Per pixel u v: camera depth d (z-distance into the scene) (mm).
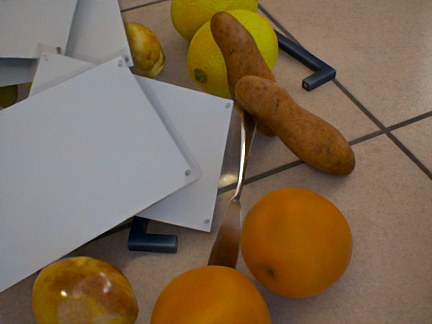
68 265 327
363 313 354
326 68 526
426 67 536
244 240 342
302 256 319
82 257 337
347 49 564
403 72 532
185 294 293
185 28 542
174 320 287
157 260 390
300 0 638
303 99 510
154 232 408
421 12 608
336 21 603
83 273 323
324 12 617
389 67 539
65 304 313
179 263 387
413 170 441
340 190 429
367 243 392
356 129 478
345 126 481
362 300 361
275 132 428
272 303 362
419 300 359
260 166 451
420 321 348
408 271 375
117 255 395
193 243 399
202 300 287
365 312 354
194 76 488
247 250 339
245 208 420
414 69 535
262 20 495
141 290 373
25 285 381
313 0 637
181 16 537
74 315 313
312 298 363
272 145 468
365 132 475
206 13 523
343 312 355
